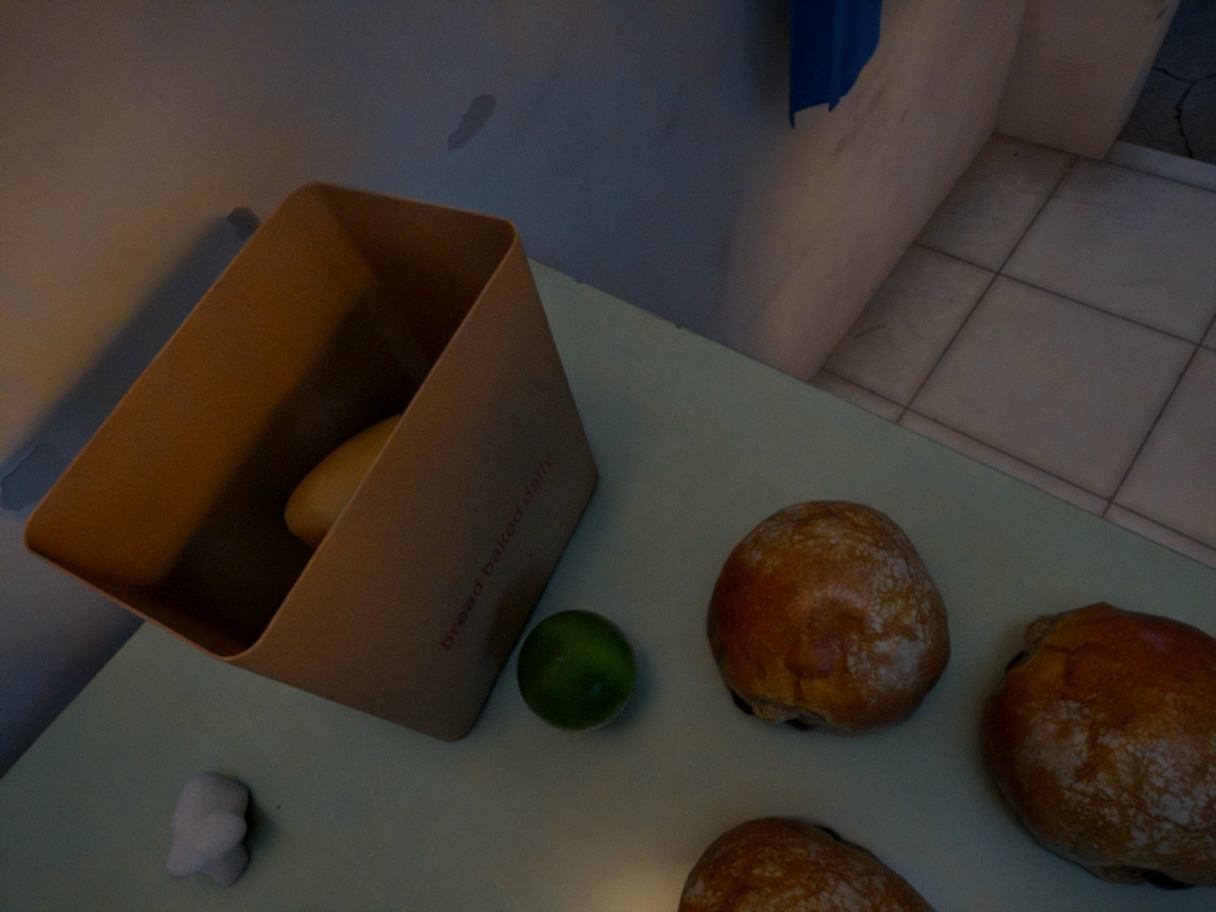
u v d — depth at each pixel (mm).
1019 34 1292
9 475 363
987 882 290
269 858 353
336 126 409
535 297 283
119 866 366
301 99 387
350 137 419
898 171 1140
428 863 337
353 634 247
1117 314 1223
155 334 386
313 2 369
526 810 339
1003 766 282
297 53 375
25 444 362
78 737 404
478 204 516
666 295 773
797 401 405
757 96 728
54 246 333
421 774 356
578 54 522
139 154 342
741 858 270
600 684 306
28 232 323
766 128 770
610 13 527
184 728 393
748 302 939
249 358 305
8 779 401
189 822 338
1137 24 1173
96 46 311
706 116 677
